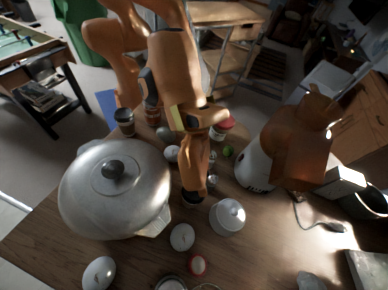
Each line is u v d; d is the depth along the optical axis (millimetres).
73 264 372
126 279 371
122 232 319
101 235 310
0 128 1556
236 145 655
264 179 470
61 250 383
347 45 2309
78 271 366
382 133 1145
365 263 445
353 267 444
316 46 3062
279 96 2623
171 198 493
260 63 3220
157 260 399
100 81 2177
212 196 516
